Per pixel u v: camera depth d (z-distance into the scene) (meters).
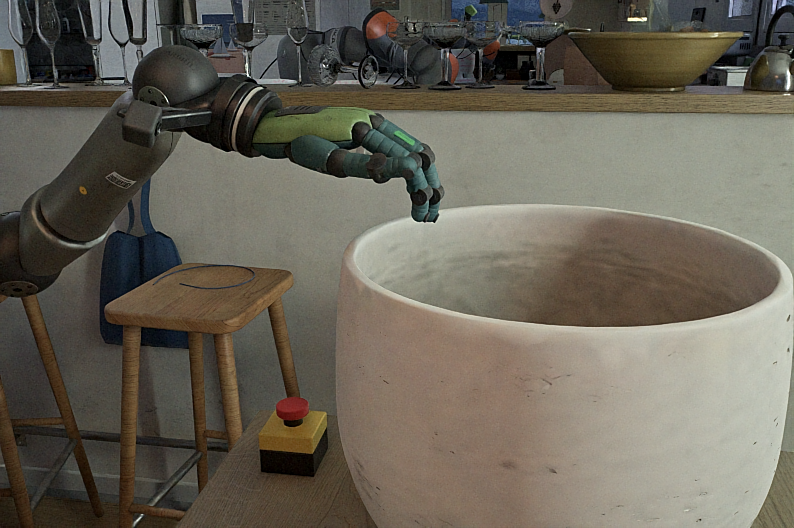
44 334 1.889
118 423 2.159
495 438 0.508
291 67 2.979
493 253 0.843
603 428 0.491
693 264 0.751
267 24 3.639
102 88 1.908
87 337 2.090
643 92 1.664
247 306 1.506
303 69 2.990
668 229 0.763
